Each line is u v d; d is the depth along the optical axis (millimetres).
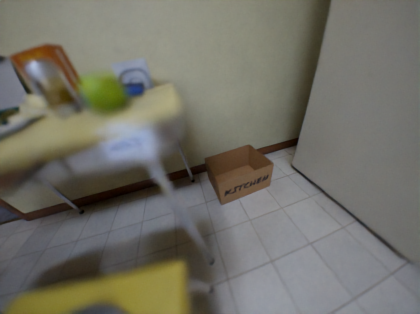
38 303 223
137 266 655
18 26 474
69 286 246
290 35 786
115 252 724
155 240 758
